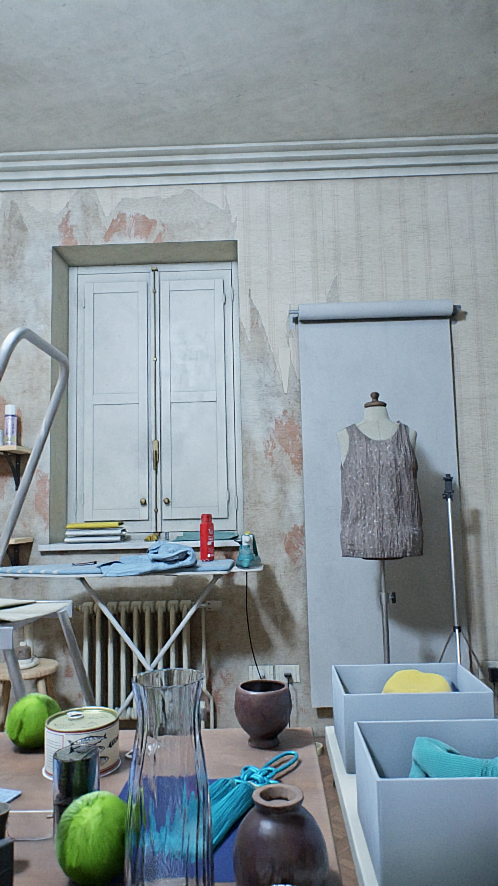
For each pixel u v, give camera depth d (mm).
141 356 3596
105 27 2469
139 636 3082
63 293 3570
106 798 629
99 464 3541
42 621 3190
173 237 3392
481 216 3362
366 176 3387
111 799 641
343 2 2376
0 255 3406
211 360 3590
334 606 3137
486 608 3143
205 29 2492
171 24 2462
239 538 3362
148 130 3141
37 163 3353
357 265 3350
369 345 3274
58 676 3159
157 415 3561
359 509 2680
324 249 3364
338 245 3364
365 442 2719
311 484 3203
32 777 870
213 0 2352
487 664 3107
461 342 3291
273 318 3330
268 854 567
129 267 3678
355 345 3277
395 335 3276
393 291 3330
